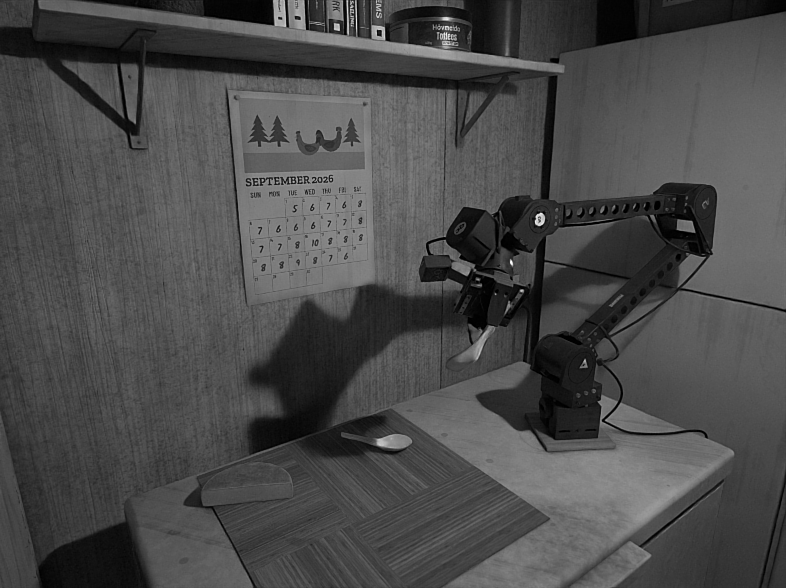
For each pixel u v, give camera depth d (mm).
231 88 910
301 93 985
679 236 1023
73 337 851
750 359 1051
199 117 889
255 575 666
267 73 940
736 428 1095
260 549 709
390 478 860
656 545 823
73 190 806
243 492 797
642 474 869
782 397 1015
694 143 1071
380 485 842
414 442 965
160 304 919
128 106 820
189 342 964
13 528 834
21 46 733
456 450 943
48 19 617
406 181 1173
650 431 1001
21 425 835
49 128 772
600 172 1256
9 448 832
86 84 786
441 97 1179
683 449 940
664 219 1032
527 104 1343
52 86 763
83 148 802
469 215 776
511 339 1516
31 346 819
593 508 788
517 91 1313
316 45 783
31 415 840
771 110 953
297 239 1043
